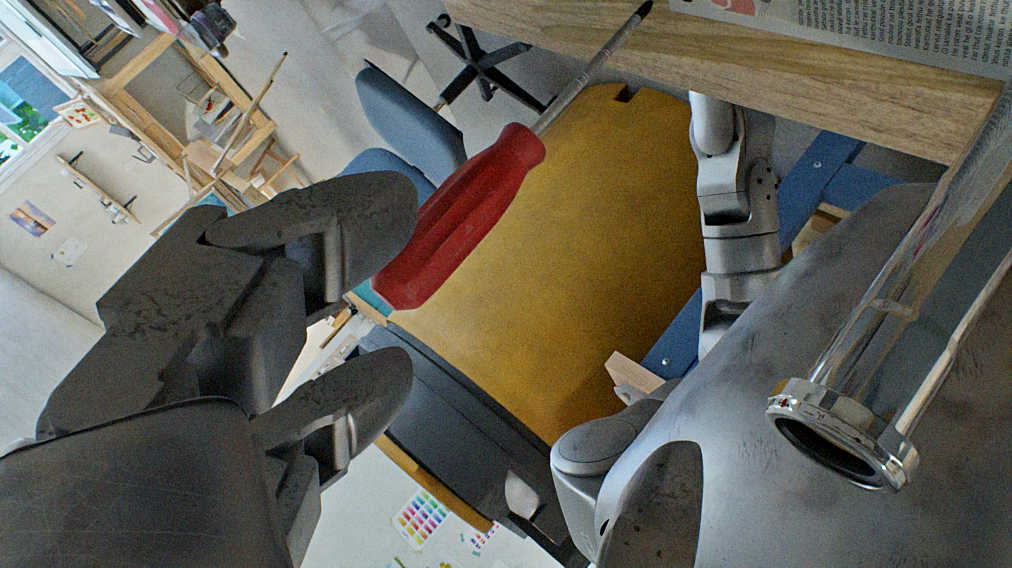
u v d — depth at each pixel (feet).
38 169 19.452
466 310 6.186
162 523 0.283
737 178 1.825
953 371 1.064
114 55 19.594
